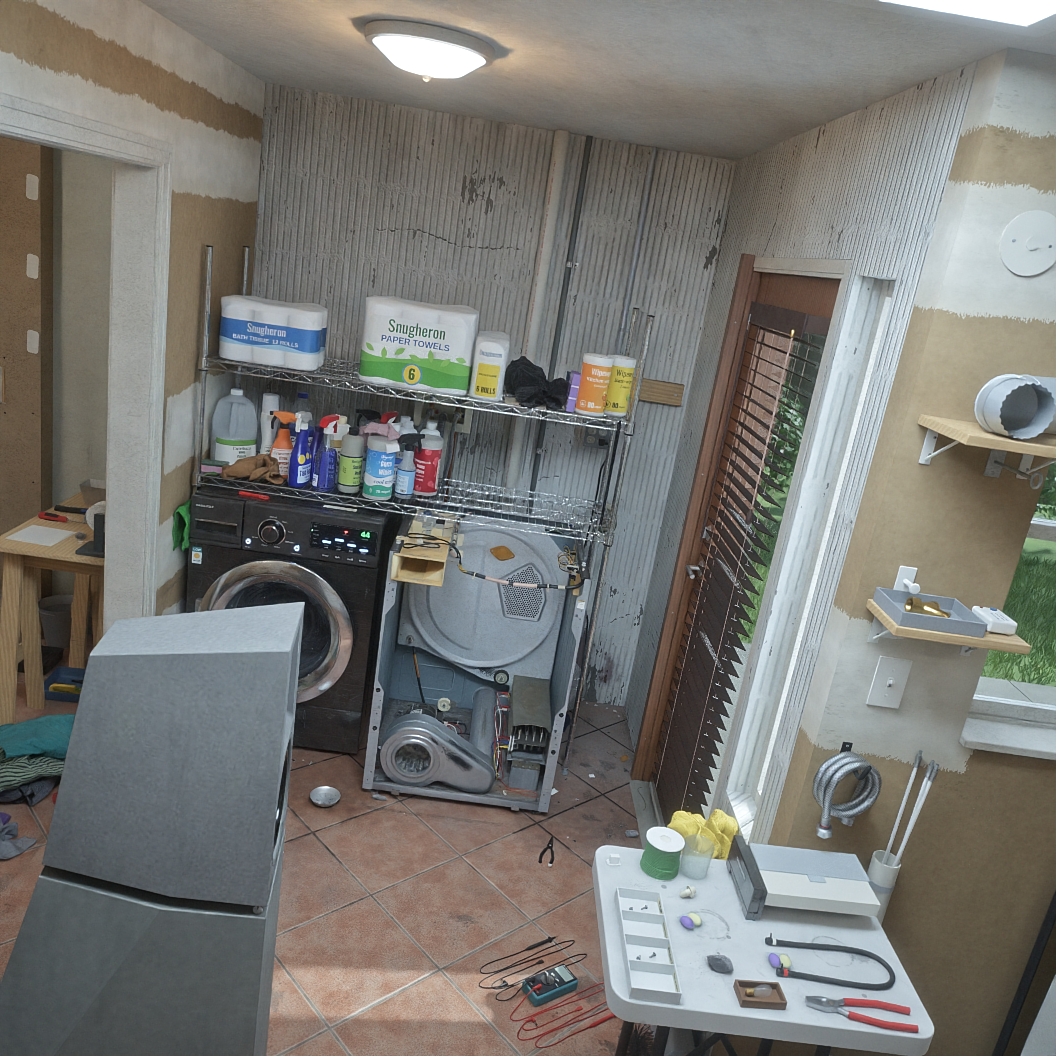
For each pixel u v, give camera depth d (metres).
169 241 2.737
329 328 3.768
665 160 3.581
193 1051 1.686
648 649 3.900
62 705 3.556
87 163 3.581
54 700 3.578
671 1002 1.597
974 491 1.807
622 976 1.643
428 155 3.574
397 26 2.104
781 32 1.707
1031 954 2.099
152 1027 1.654
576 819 3.356
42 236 3.578
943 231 1.719
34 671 3.440
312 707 3.442
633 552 4.054
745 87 2.229
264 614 1.666
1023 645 1.741
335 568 3.279
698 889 1.910
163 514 3.079
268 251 3.679
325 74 3.069
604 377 3.188
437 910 2.792
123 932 1.600
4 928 2.471
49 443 3.878
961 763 1.986
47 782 2.990
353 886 2.836
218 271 3.277
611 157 3.577
